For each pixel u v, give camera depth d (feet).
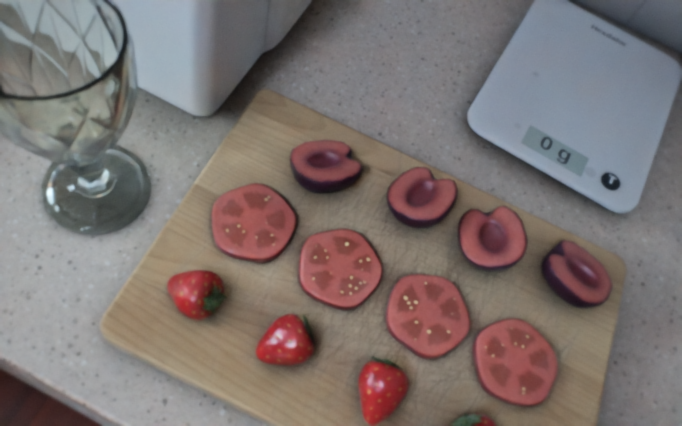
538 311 1.457
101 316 1.336
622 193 1.691
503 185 1.702
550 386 1.350
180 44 1.319
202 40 1.295
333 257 1.399
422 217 1.407
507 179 1.715
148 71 1.451
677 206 1.783
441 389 1.325
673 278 1.661
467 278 1.463
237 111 1.654
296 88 1.728
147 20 1.306
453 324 1.376
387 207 1.515
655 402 1.481
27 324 1.300
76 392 1.255
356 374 1.306
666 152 1.875
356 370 1.310
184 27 1.270
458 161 1.713
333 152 1.473
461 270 1.470
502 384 1.332
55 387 1.262
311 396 1.267
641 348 1.543
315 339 1.325
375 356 1.332
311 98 1.721
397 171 1.571
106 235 1.424
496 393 1.320
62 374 1.266
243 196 1.430
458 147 1.736
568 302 1.423
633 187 1.708
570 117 1.789
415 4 1.978
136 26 1.338
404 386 1.226
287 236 1.402
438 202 1.436
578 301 1.392
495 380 1.333
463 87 1.847
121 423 1.251
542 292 1.483
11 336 1.283
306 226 1.449
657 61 1.975
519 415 1.330
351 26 1.880
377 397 1.209
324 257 1.395
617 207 1.665
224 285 1.344
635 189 1.706
